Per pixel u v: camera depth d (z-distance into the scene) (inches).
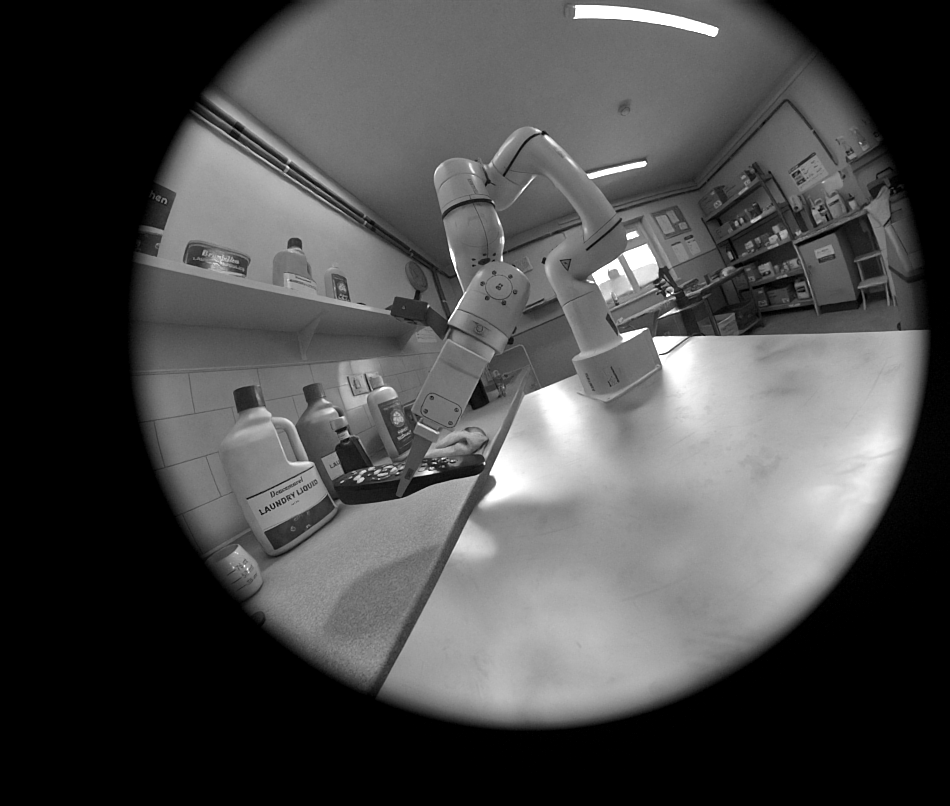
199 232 7.33
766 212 59.82
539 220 102.93
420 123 34.41
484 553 4.24
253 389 7.93
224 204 10.16
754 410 4.70
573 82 35.23
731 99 39.18
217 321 9.35
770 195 53.81
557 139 54.67
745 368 7.09
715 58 24.10
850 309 31.95
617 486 5.32
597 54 27.62
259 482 5.58
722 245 101.18
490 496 7.21
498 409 29.10
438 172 10.69
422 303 8.96
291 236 22.41
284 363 17.51
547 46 24.75
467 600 2.70
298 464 8.74
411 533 7.25
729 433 4.66
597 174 75.83
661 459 5.48
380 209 53.09
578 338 14.82
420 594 3.79
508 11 16.01
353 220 41.23
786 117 31.80
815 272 44.08
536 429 12.87
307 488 8.37
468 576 3.45
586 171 75.37
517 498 6.60
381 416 19.39
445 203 10.42
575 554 3.50
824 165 28.30
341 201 35.75
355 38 11.43
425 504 9.88
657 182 98.58
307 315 19.51
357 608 2.68
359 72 17.36
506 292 9.47
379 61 17.40
